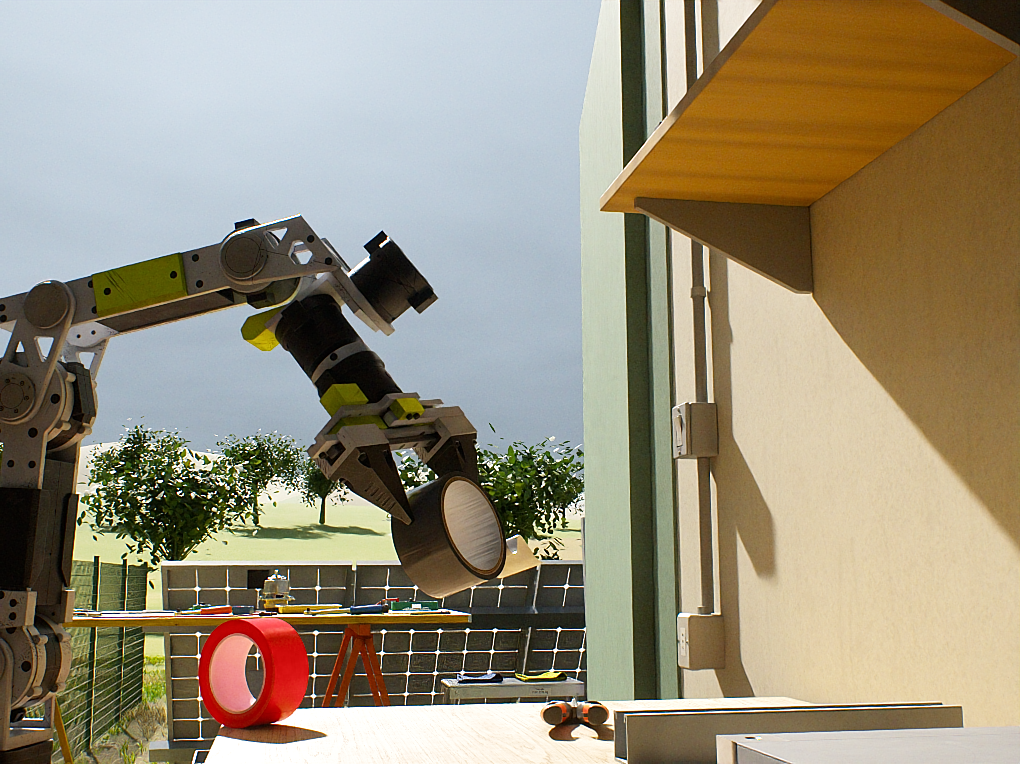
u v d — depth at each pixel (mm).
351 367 988
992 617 1095
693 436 1801
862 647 1341
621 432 2321
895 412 1281
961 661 1144
